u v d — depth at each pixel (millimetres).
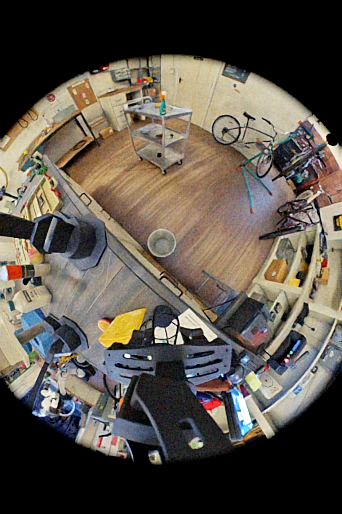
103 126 894
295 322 401
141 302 297
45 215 116
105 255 290
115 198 1137
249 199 1181
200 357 73
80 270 281
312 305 377
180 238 1182
